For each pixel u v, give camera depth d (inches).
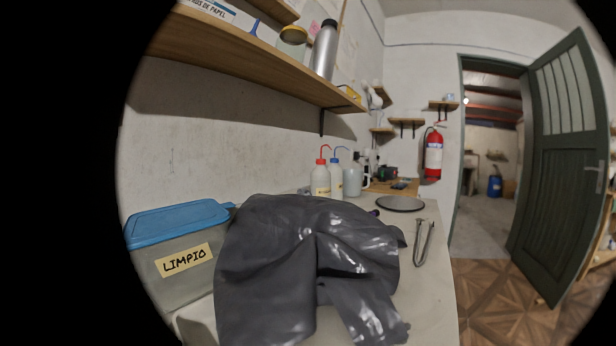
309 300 4.44
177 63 3.83
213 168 9.28
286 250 8.61
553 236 25.71
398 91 53.56
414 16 47.22
